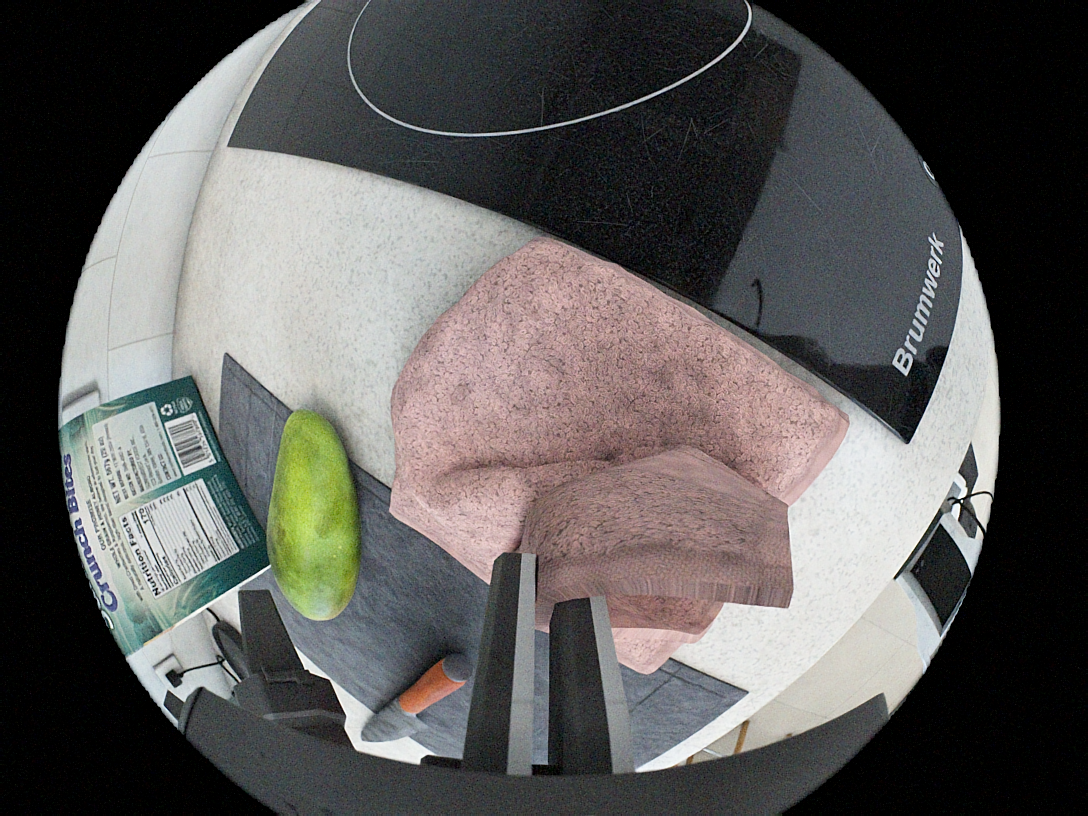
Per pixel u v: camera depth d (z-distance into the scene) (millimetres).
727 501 107
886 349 138
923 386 132
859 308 140
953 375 125
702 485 119
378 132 201
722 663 208
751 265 155
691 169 153
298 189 240
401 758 394
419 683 278
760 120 134
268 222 257
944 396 130
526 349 178
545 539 94
